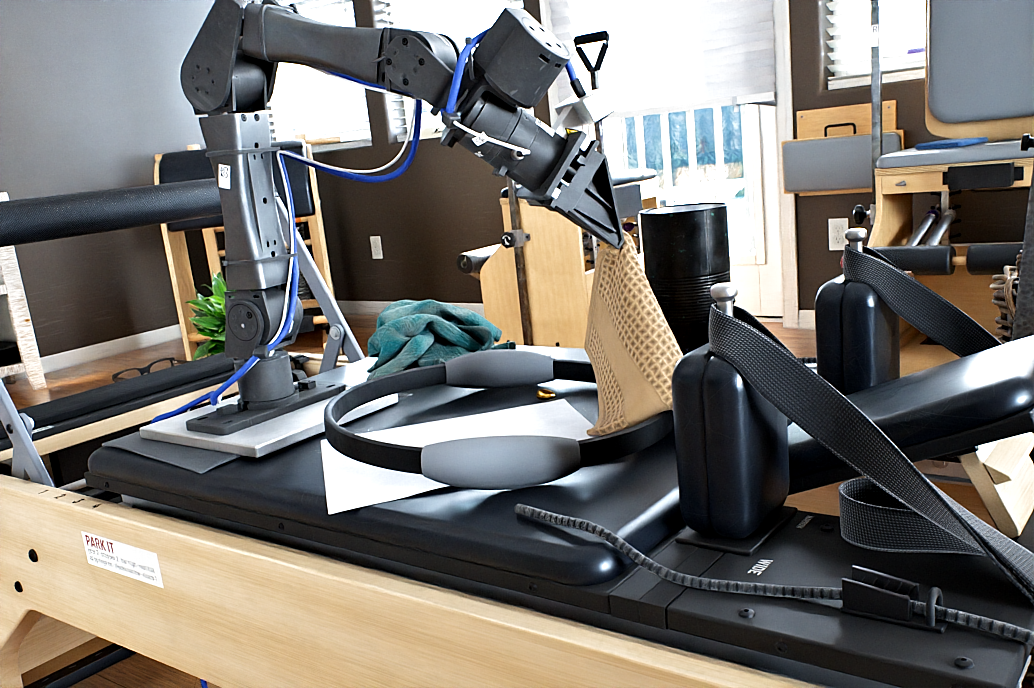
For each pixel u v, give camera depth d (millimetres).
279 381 1124
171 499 1035
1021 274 1232
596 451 863
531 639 709
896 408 770
